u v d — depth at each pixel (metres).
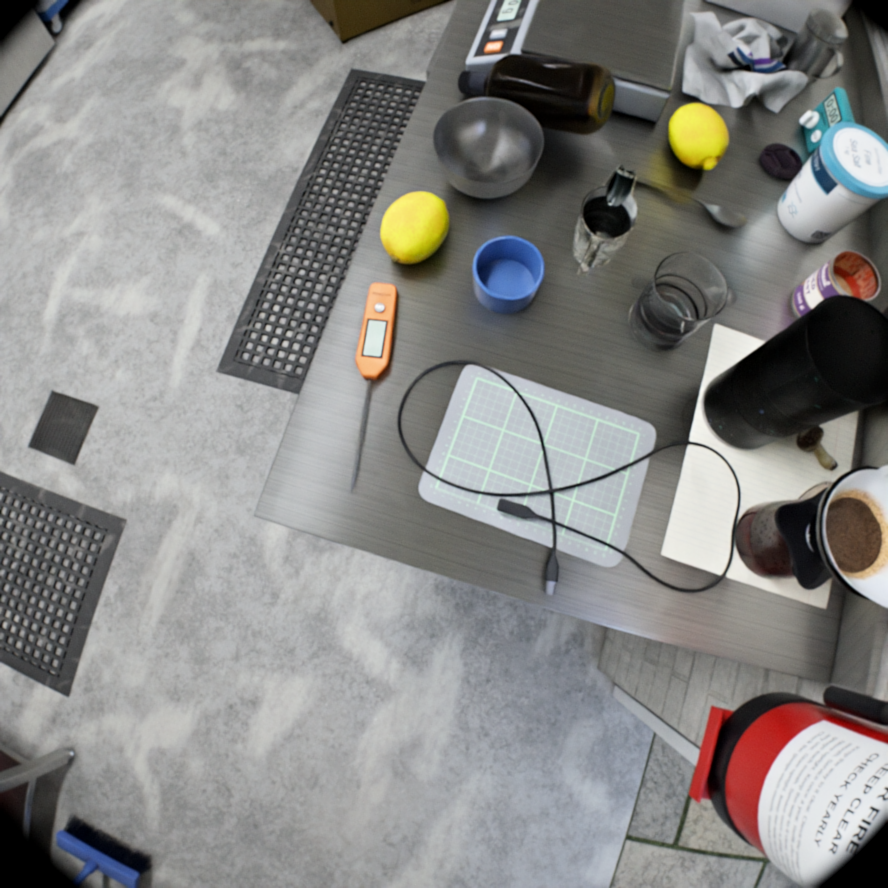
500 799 1.280
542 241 0.656
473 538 0.567
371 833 1.259
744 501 0.573
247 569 1.428
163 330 1.607
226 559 1.435
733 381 0.528
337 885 1.224
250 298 1.625
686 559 0.558
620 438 0.589
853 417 0.596
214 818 1.264
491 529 0.569
